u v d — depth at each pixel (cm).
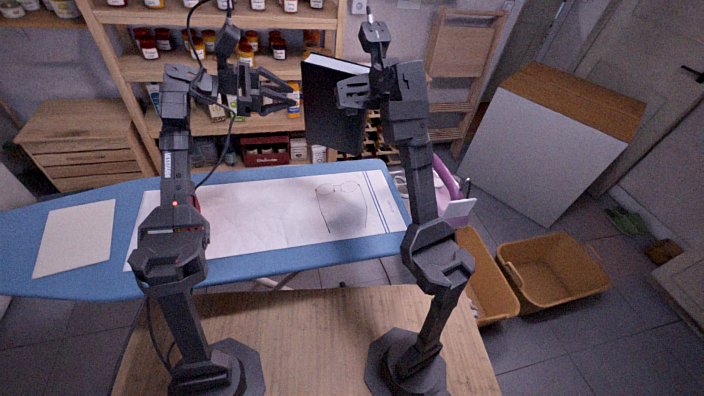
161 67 150.1
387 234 84.7
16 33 145.3
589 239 217.8
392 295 91.8
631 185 239.3
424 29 197.1
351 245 81.0
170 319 50.0
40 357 134.0
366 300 89.8
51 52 157.6
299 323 83.2
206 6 141.2
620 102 194.9
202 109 186.3
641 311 183.0
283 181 93.6
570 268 185.0
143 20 130.8
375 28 51.5
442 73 209.9
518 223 220.7
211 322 80.9
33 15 132.8
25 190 159.9
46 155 155.8
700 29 178.7
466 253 51.0
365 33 50.5
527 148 201.6
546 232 217.8
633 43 212.2
